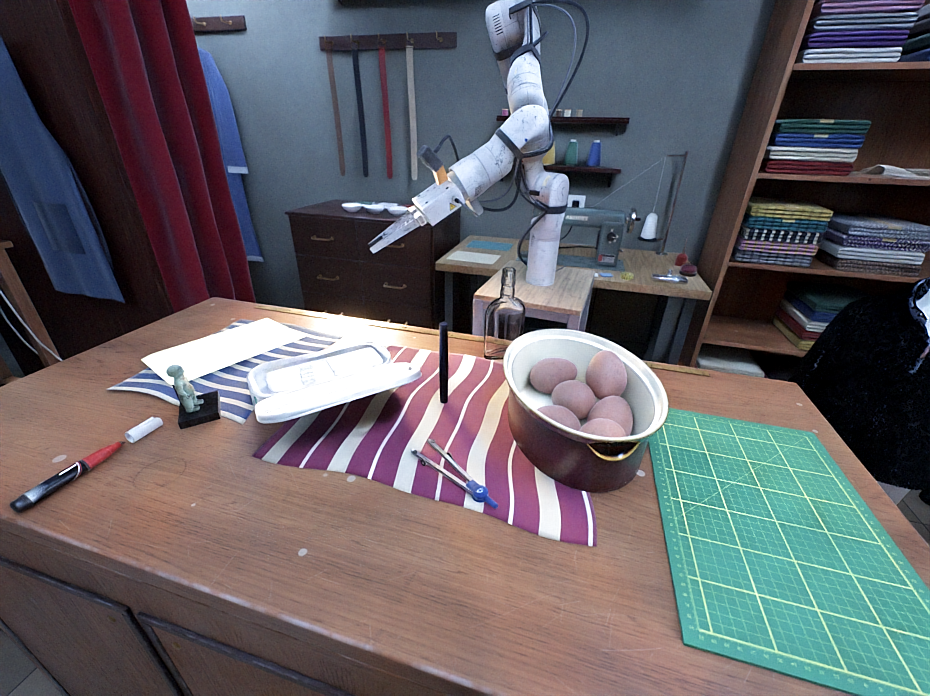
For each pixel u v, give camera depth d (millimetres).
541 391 651
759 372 1837
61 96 1251
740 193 1584
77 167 1357
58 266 1528
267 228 2603
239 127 2349
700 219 1910
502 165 760
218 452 537
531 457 526
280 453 537
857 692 316
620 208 1984
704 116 1736
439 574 396
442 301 2132
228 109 2251
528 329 2321
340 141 2173
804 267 1601
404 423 598
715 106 1711
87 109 1245
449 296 1852
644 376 573
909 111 1549
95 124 1262
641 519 458
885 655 339
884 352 1042
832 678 324
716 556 416
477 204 825
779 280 1922
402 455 539
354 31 1964
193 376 687
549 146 785
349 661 359
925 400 1004
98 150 1302
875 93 1553
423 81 1977
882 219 1594
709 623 358
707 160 1802
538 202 1175
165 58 1374
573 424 515
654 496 488
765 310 1996
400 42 1916
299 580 387
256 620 374
